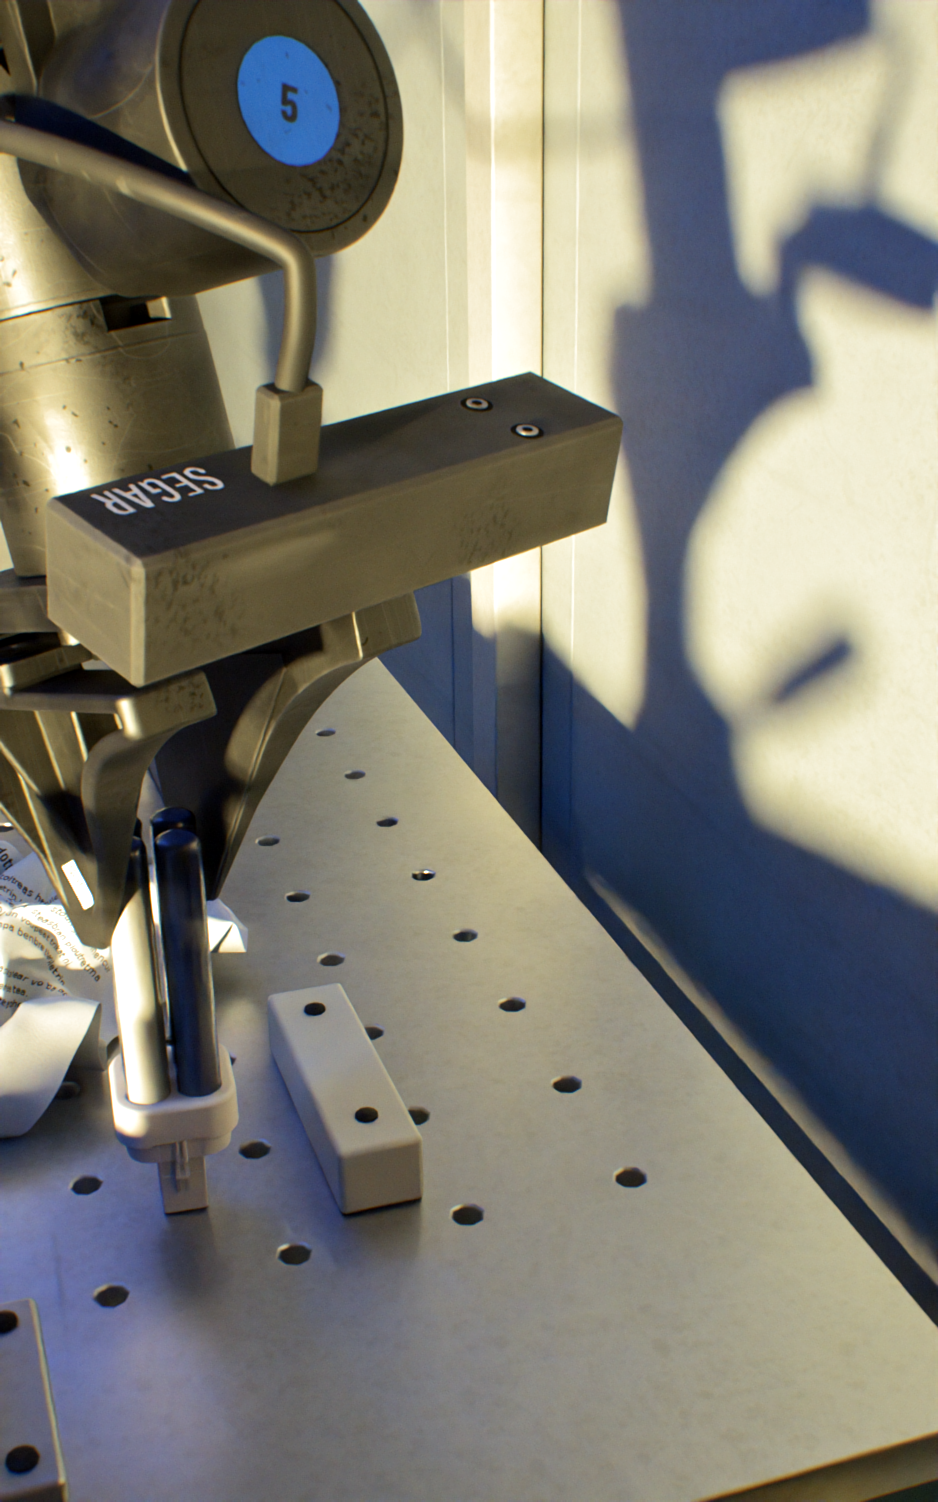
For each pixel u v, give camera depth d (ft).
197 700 1.219
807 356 2.112
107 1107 1.798
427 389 3.579
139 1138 1.569
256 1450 1.378
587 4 2.564
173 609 1.012
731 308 2.278
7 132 1.046
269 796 2.469
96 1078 1.845
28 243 1.221
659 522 2.591
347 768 2.551
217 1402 1.425
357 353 4.049
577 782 3.083
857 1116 2.276
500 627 3.103
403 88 3.439
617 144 2.536
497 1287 1.543
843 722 2.160
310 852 2.310
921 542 1.937
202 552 1.006
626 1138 1.736
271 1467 1.362
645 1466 1.357
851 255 1.986
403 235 3.580
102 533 1.002
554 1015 1.942
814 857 2.284
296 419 1.057
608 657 2.859
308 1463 1.365
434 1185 1.674
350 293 4.030
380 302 3.809
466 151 2.877
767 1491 1.344
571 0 2.616
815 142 2.024
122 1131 1.574
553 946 2.078
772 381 2.203
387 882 2.231
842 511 2.088
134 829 1.513
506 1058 1.867
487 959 2.054
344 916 2.152
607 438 1.216
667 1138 1.735
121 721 1.312
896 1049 2.154
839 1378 1.438
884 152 1.893
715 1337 1.483
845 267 2.002
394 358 3.770
